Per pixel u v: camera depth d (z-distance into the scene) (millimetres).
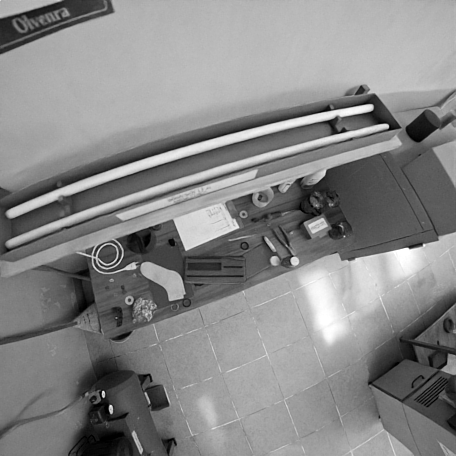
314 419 1383
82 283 1646
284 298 1666
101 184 493
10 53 239
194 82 448
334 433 1340
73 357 1213
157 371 1474
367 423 1354
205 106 529
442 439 770
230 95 521
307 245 961
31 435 670
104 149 538
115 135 508
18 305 952
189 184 466
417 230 742
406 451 1259
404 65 568
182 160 518
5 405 634
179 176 505
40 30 232
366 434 1323
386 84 656
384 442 1289
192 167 513
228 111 576
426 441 861
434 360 1359
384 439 1298
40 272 1216
